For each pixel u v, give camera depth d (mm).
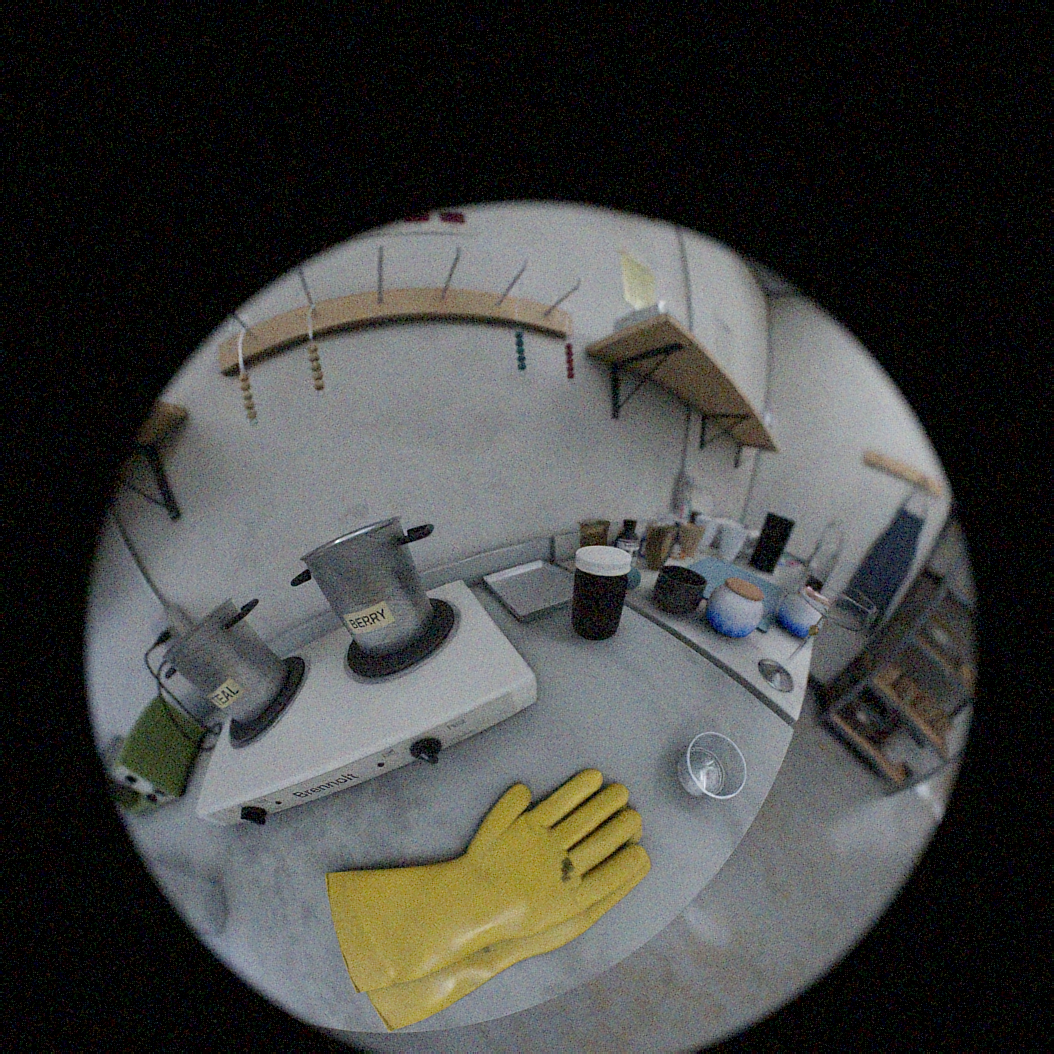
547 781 176
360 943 51
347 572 151
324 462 208
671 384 311
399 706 179
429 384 208
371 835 134
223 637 113
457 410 260
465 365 206
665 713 212
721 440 567
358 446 223
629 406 366
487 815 146
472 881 105
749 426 397
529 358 229
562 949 70
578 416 350
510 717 231
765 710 184
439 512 369
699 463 600
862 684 456
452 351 179
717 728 186
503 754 200
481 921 82
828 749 609
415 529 210
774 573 489
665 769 168
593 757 189
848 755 510
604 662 279
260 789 100
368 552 155
